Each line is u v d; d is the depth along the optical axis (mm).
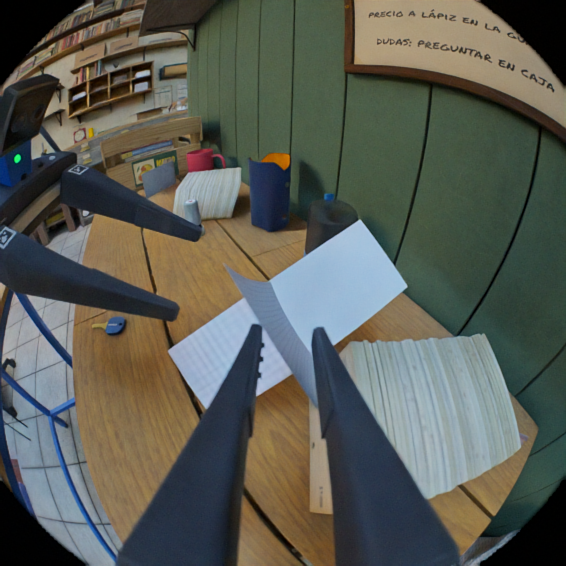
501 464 117
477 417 117
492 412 116
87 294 86
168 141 813
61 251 1589
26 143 59
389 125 246
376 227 340
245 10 306
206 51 560
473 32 62
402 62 167
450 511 100
